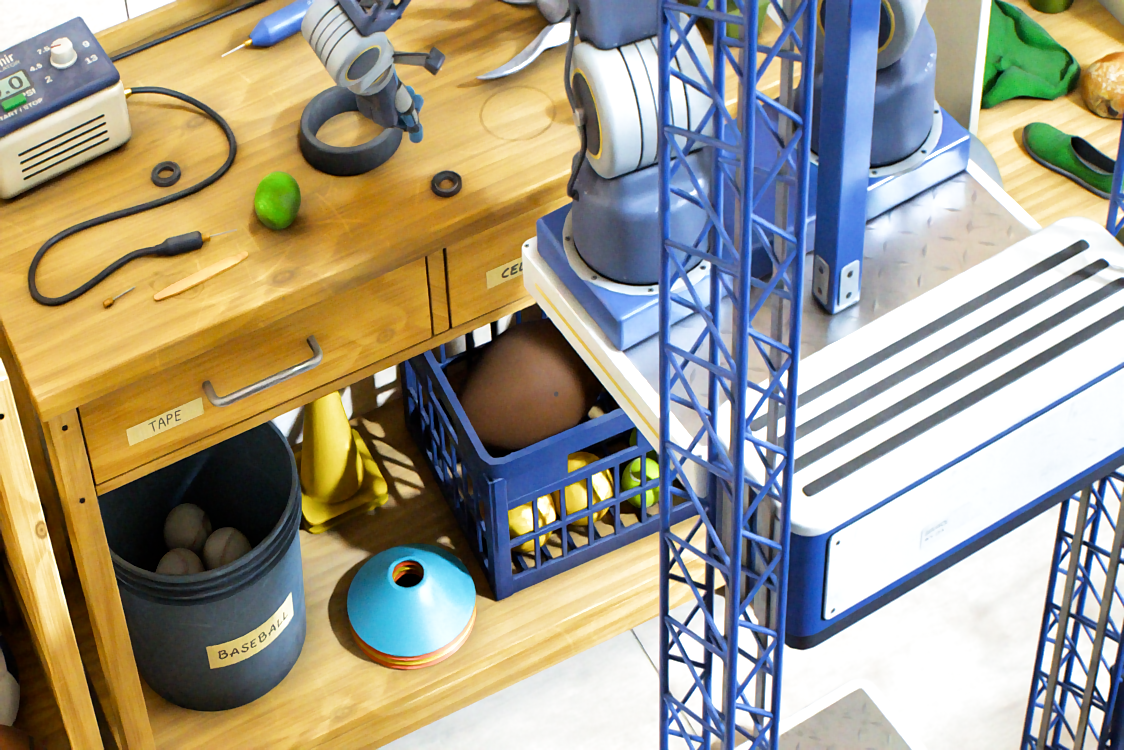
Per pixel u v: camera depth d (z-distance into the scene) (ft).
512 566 10.936
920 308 6.802
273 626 10.426
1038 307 6.735
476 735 11.025
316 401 10.929
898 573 6.689
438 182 8.928
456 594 10.673
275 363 8.987
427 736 11.064
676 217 6.953
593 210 7.021
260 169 9.151
